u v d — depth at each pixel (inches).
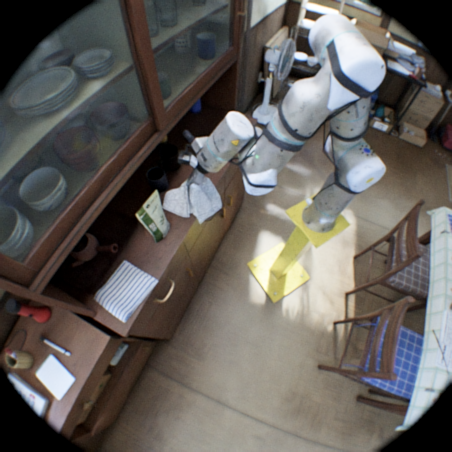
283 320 65.65
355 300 68.81
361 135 24.82
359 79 15.22
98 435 45.66
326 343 62.99
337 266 73.74
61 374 29.87
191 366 59.34
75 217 22.88
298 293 69.37
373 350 39.15
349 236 78.93
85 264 34.56
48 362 30.44
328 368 54.37
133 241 36.83
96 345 32.42
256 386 57.63
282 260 60.43
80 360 31.27
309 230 40.75
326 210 35.94
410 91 98.56
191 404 55.09
